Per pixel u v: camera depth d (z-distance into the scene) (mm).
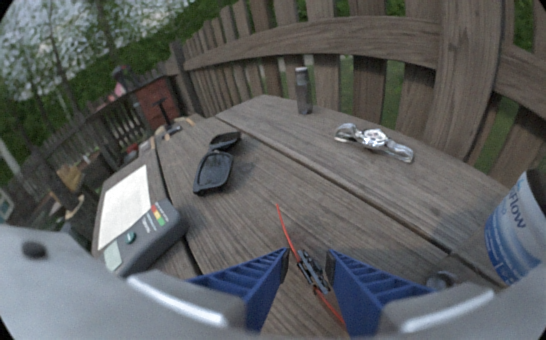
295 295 121
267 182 229
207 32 748
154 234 152
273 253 102
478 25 71
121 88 1942
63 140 1630
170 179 272
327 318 101
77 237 954
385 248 134
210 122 433
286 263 106
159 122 2247
